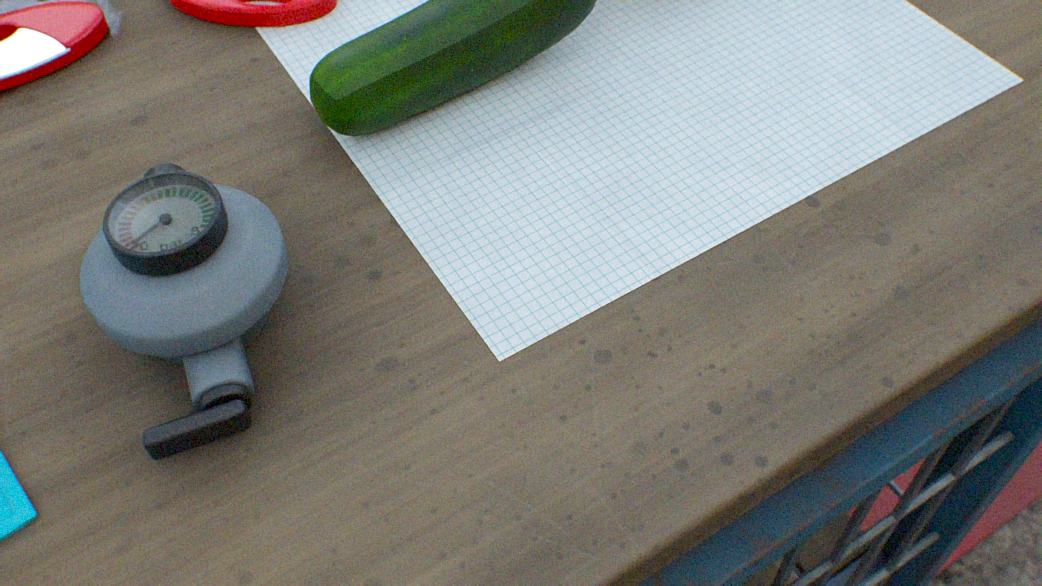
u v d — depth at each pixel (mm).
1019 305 380
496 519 327
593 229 409
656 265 396
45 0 519
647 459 340
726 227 408
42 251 406
